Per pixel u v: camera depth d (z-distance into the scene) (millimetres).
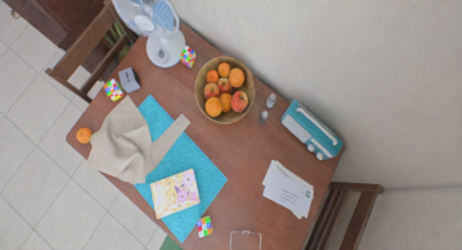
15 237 1632
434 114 655
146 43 1164
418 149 808
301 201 989
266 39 887
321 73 832
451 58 513
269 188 1000
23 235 1636
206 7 982
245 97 986
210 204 984
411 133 770
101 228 1654
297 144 1052
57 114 1852
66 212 1677
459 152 701
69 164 1759
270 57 962
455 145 691
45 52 1982
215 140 1051
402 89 660
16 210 1675
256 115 1082
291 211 982
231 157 1033
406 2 487
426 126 707
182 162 1021
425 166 854
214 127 1065
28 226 1650
